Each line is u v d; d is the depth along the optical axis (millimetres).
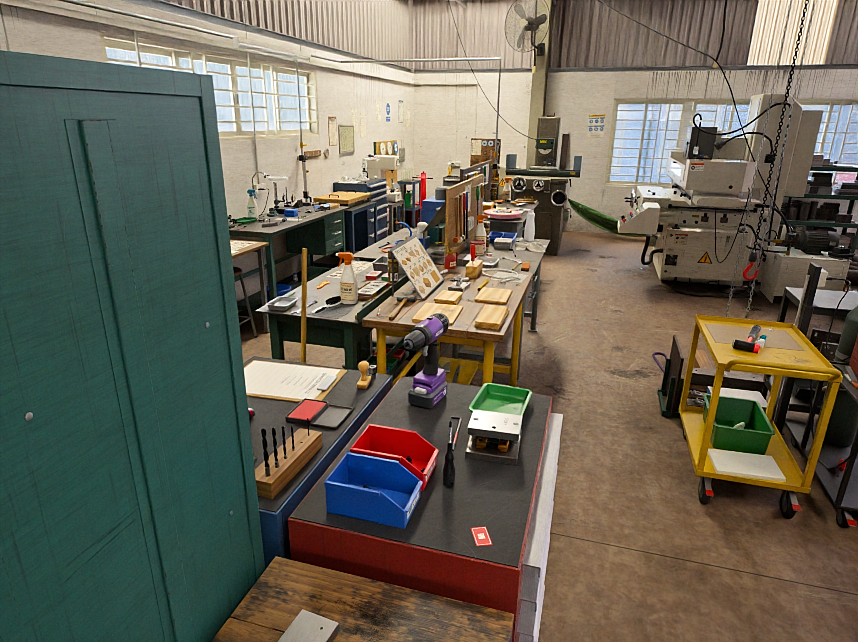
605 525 2606
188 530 872
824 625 2099
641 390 3922
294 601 991
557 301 5836
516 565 1009
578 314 5450
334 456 1387
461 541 1065
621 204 9219
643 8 8389
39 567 627
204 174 819
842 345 2932
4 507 580
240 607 977
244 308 5070
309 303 3075
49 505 631
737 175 5383
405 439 1301
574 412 3615
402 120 9165
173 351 797
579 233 9392
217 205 849
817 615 2142
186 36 4302
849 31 7801
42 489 620
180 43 4292
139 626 790
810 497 2818
